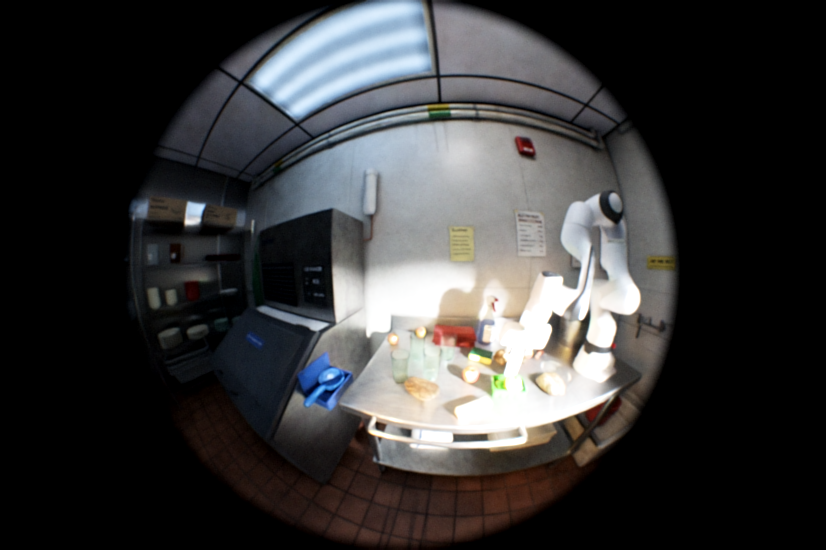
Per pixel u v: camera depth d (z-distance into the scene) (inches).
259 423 8.56
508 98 19.07
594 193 18.62
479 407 11.41
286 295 28.73
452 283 32.71
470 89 20.14
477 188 29.04
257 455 11.61
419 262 34.11
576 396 7.68
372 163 34.46
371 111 30.82
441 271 33.08
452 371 19.70
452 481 13.90
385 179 34.08
